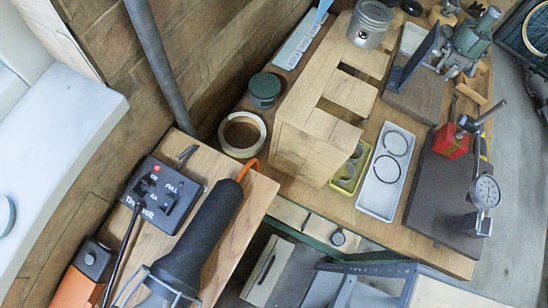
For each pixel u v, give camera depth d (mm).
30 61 205
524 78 2127
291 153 435
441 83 645
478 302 435
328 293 1154
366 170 545
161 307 234
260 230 1344
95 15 170
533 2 1711
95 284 251
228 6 348
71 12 148
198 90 403
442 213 474
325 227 1194
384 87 624
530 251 1401
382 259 786
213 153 359
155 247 302
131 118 279
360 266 753
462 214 477
